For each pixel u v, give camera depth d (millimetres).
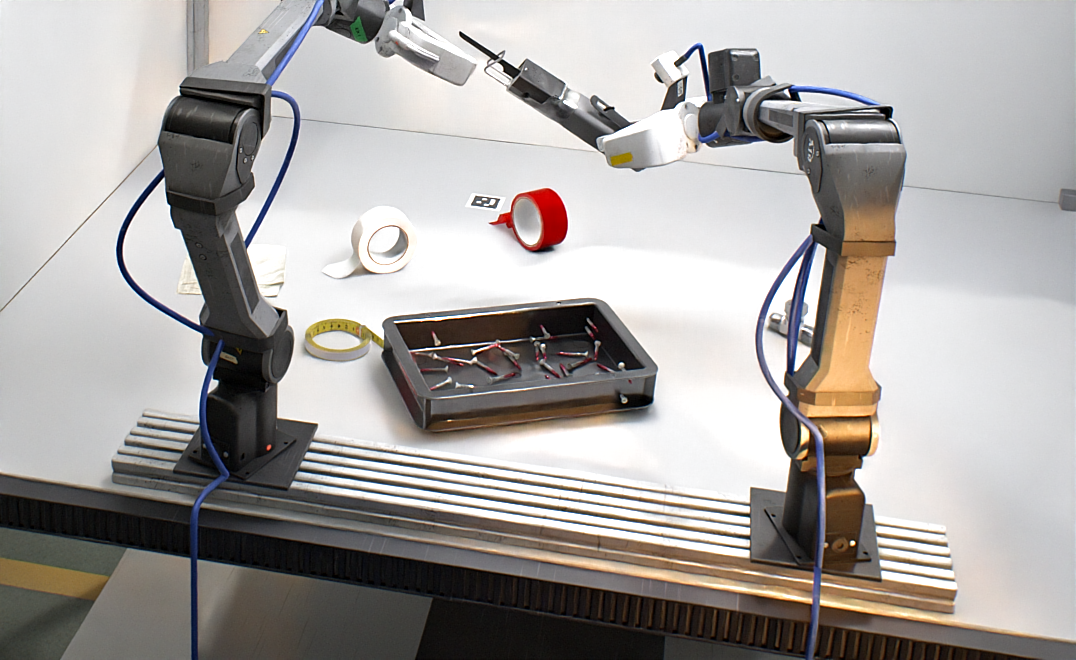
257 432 1700
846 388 1552
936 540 1635
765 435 1865
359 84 2724
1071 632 1551
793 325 1575
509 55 2653
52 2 2145
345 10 1742
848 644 1556
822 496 1513
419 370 1933
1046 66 2481
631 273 2251
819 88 1691
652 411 1906
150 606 2520
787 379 1586
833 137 1505
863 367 1545
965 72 2509
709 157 2639
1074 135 2506
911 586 1569
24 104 2088
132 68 2478
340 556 1644
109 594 2543
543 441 1835
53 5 2149
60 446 1788
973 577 1627
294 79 2746
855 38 2527
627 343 1944
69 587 2909
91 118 2329
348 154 2624
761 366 1524
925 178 2576
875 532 1632
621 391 1890
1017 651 1526
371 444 1761
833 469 1579
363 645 2452
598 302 2042
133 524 1685
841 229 1494
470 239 2336
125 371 1947
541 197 2285
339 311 2112
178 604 2527
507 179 2551
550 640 2192
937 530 1651
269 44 1604
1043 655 1522
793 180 2592
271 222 2365
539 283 2211
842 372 1544
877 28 2515
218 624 2485
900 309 2178
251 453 1700
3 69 2013
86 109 2306
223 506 1693
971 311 2181
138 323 2061
